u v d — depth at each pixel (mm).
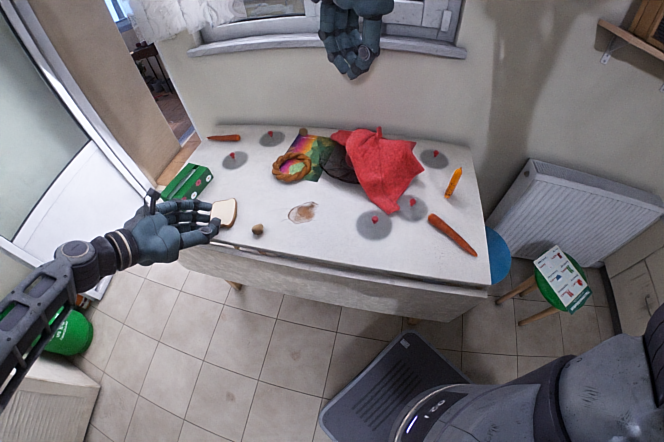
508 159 877
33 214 864
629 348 189
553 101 632
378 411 789
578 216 852
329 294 796
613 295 1117
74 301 294
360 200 739
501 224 1028
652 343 157
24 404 558
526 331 1141
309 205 737
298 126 987
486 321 1200
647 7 256
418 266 612
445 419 334
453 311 711
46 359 888
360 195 750
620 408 147
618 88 498
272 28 702
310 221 705
